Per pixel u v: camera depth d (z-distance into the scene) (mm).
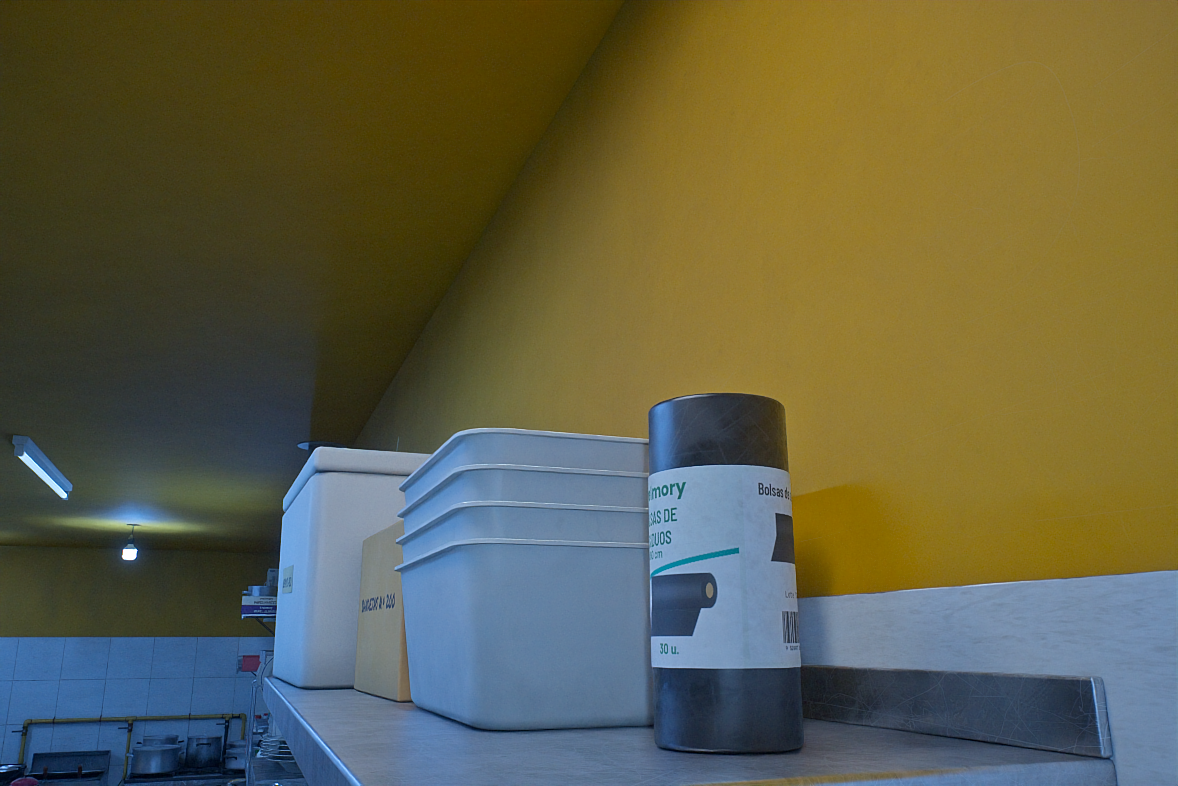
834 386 656
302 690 1005
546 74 1285
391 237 1804
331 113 1379
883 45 637
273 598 6675
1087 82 472
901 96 613
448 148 1478
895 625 565
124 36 1202
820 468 663
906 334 588
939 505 546
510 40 1212
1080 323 463
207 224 1745
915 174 593
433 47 1226
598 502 589
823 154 695
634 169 1059
